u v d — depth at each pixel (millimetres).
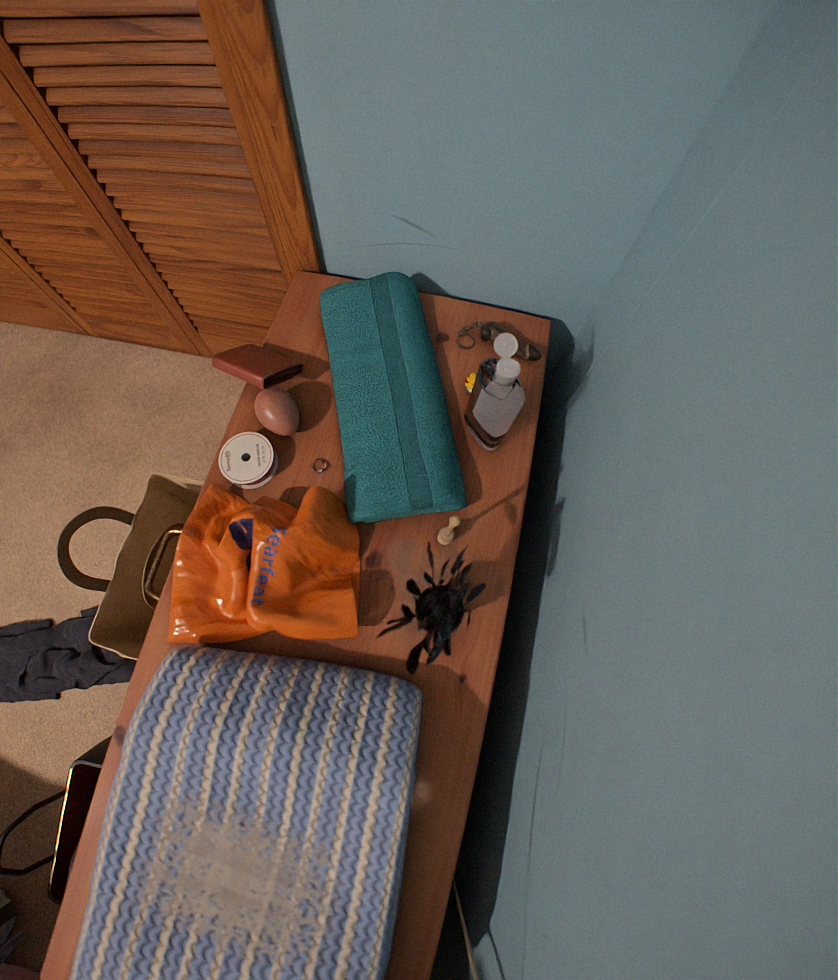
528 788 454
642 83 353
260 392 561
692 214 372
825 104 211
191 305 991
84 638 950
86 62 468
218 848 355
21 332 1288
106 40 440
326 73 415
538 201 509
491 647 509
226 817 383
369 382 595
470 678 498
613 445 466
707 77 330
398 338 605
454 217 563
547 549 620
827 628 167
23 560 1049
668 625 290
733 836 182
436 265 655
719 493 268
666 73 338
